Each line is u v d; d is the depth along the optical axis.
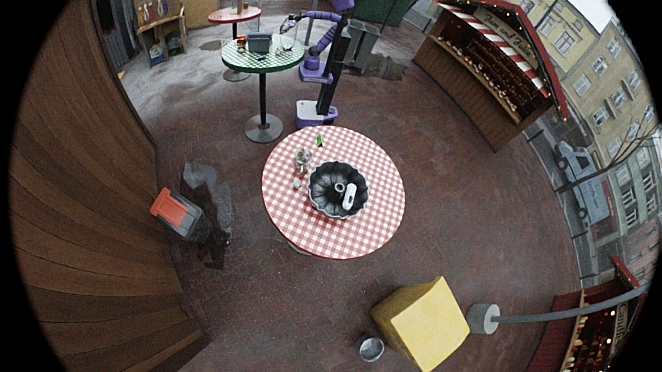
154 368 0.379
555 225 3.621
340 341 1.424
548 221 3.475
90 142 0.517
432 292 1.219
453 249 2.154
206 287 1.331
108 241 0.563
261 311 1.387
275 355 1.229
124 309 0.459
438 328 1.112
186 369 0.882
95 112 0.550
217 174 1.799
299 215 0.788
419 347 1.049
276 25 3.647
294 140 0.943
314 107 2.199
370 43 2.692
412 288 1.526
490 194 2.870
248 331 1.272
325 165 0.838
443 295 1.232
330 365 1.291
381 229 0.857
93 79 0.456
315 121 2.145
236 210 1.710
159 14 1.438
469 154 3.162
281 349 1.271
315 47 1.425
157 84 2.059
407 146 2.699
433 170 2.642
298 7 4.747
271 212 0.762
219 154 1.896
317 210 0.761
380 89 3.207
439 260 2.036
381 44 4.435
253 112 2.257
